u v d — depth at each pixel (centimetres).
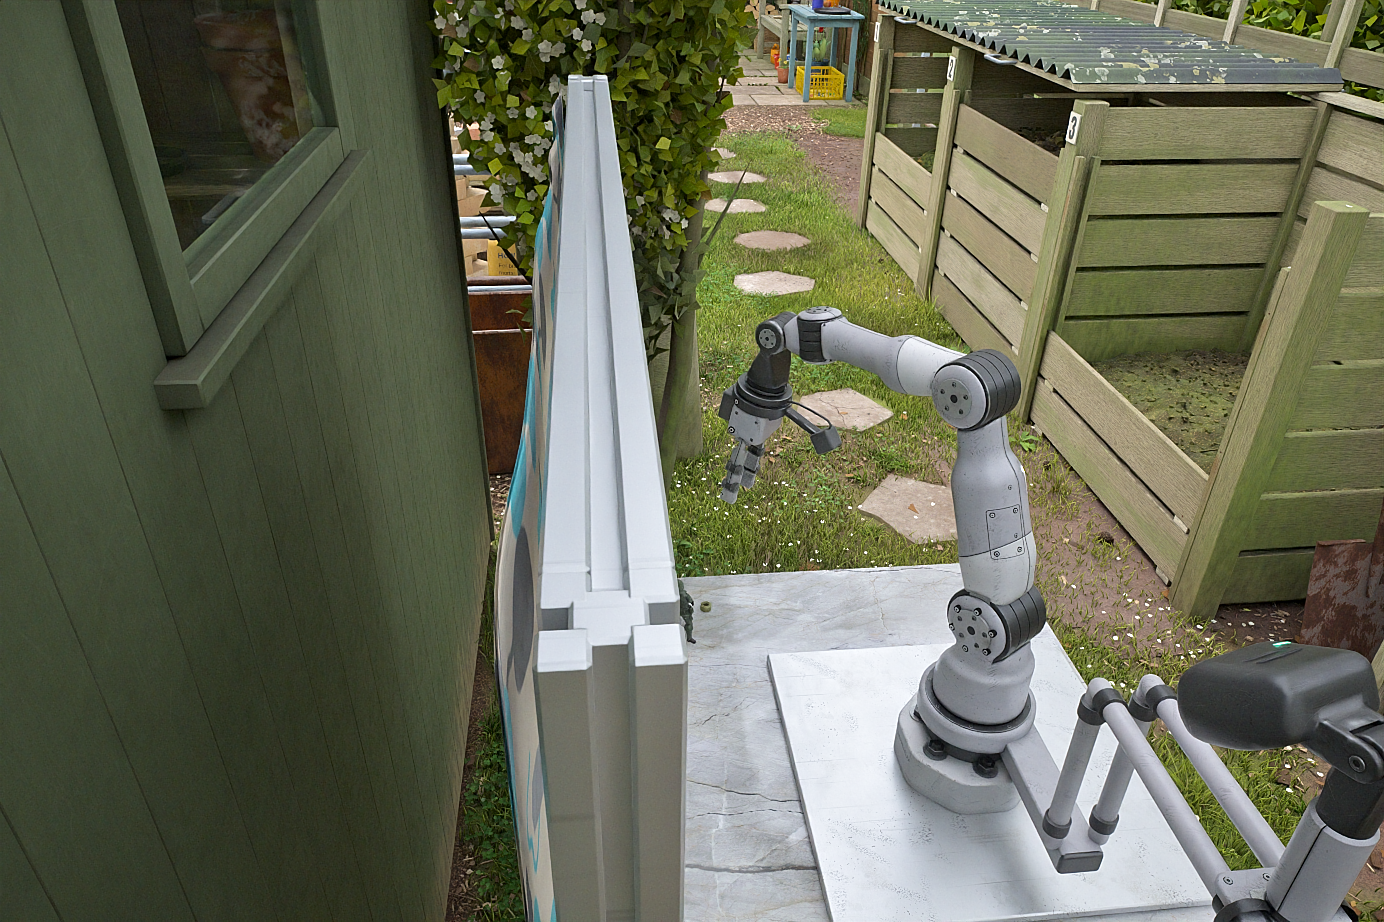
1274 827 187.9
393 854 129.1
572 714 25.1
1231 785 64.8
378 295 134.9
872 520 279.0
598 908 29.4
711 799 101.5
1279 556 237.0
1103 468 283.1
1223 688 51.2
